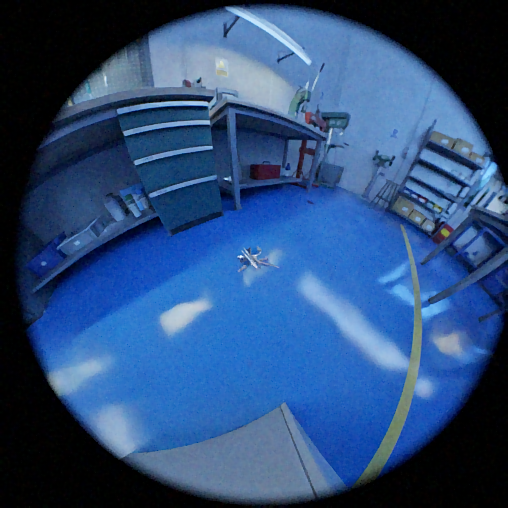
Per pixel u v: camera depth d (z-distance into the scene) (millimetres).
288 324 400
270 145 1418
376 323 373
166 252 631
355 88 908
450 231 805
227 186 1101
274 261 624
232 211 1039
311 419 168
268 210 1080
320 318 414
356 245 773
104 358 174
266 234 796
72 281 325
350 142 1798
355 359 287
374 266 624
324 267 607
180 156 470
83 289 327
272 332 378
